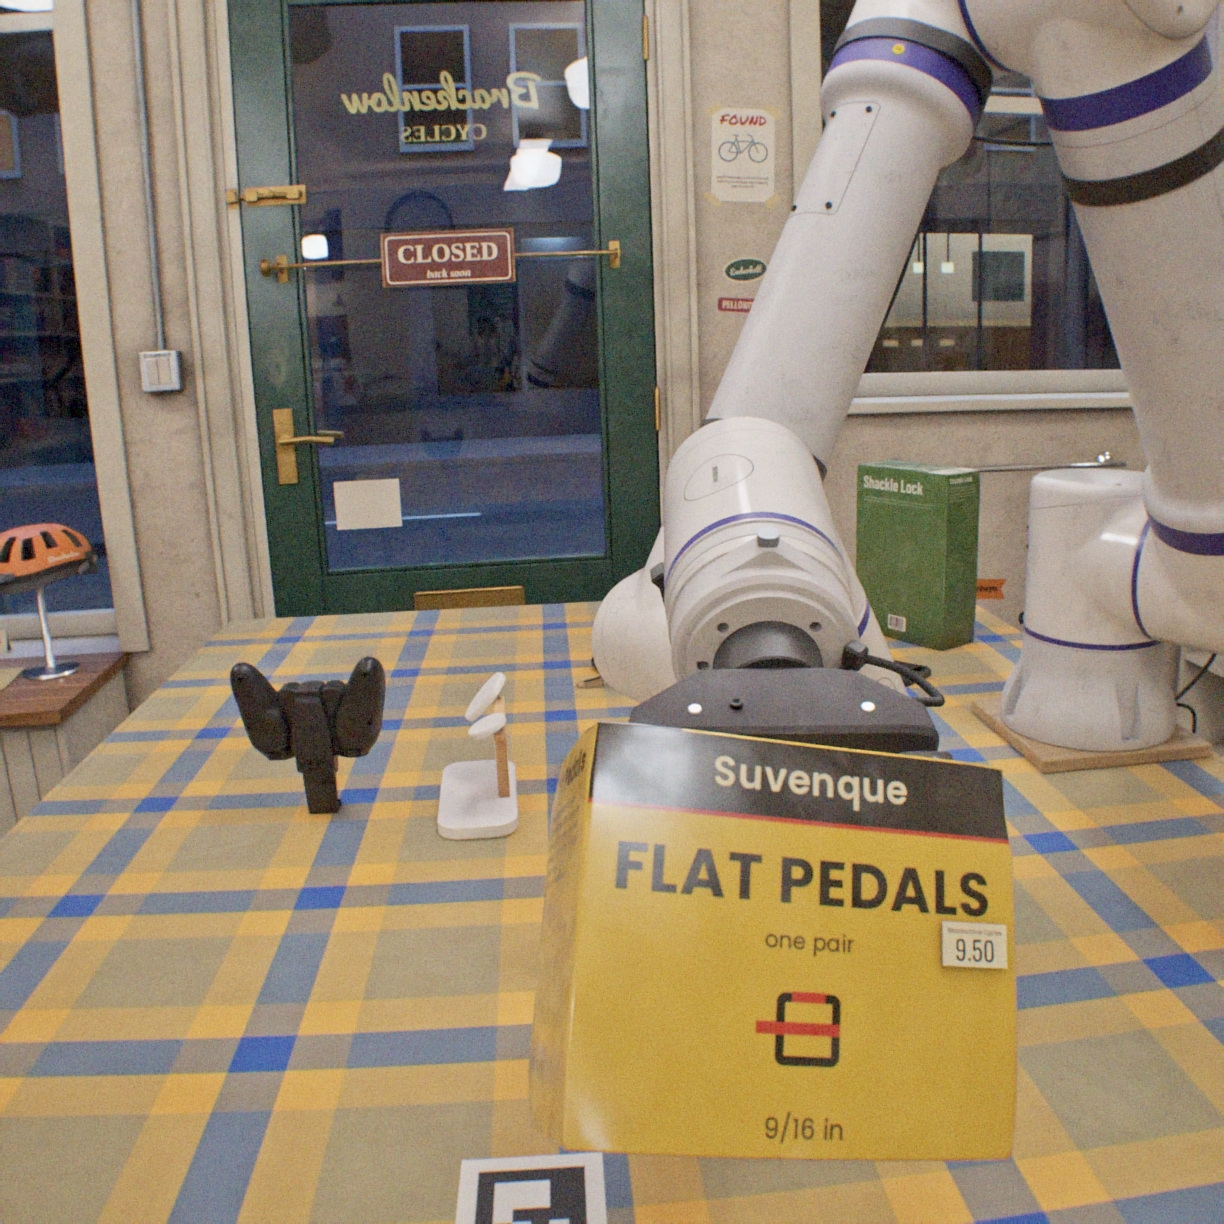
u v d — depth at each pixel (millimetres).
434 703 1417
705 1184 576
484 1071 681
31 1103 643
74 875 952
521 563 2555
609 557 2577
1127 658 1117
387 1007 753
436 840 1020
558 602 2581
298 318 2363
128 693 2499
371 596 2522
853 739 456
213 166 2255
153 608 2463
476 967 804
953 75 782
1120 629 1107
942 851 325
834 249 778
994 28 756
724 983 296
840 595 525
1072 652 1133
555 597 2577
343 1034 721
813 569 525
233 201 2269
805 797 321
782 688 477
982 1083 301
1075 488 1101
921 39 775
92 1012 743
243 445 2408
